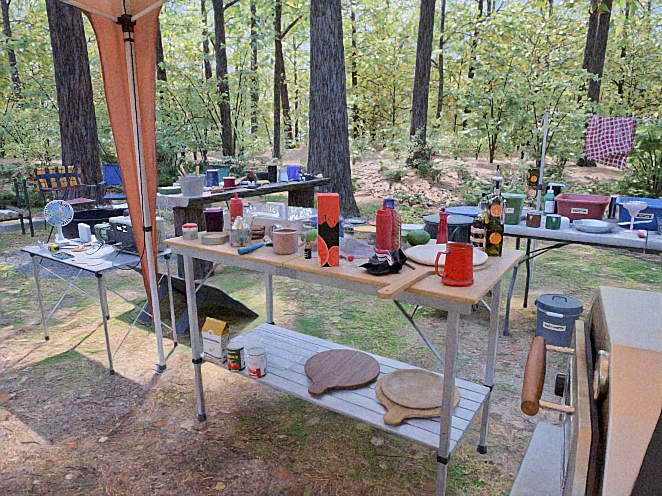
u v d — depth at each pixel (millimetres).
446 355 1300
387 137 32884
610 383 409
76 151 7822
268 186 4672
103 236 2885
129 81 2110
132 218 2290
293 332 2281
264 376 1853
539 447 813
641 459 365
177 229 4088
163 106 18168
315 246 1657
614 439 377
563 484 477
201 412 2071
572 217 2808
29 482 1686
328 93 6766
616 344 431
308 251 1562
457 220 3030
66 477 1714
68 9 7288
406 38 32791
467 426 1532
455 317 1261
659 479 354
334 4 6520
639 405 384
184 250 1842
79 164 7863
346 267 1465
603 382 431
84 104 7725
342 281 1422
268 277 2338
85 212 5389
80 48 7529
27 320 3232
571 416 504
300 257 1591
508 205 2755
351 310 3409
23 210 5858
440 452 1378
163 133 14307
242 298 3678
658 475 355
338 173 7015
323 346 2130
